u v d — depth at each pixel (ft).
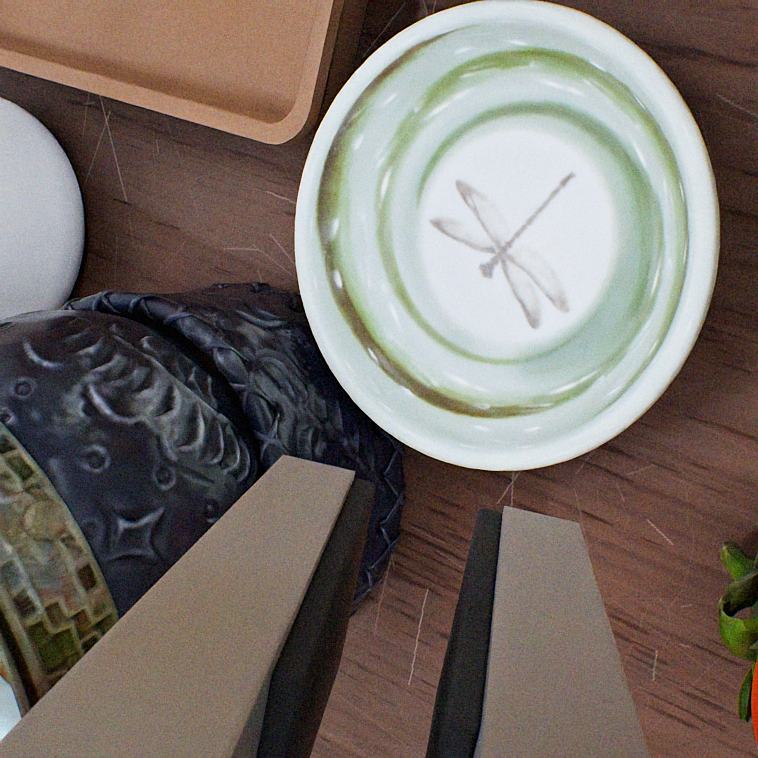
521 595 0.286
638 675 0.881
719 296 0.829
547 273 0.865
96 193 1.133
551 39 0.814
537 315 0.872
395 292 0.928
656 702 0.875
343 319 0.921
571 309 0.858
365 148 0.912
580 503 0.895
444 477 0.955
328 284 0.923
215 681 0.227
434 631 0.971
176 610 0.249
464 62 0.865
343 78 0.951
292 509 0.308
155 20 1.062
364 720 1.014
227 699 0.222
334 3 0.894
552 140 0.855
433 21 0.843
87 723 0.208
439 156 0.902
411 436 0.878
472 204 0.893
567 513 0.901
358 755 1.020
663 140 0.786
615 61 0.780
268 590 0.265
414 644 0.982
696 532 0.850
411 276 0.923
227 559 0.275
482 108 0.878
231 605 0.256
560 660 0.260
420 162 0.910
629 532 0.876
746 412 0.825
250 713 0.222
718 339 0.831
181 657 0.233
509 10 0.812
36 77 1.164
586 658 0.263
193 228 1.073
